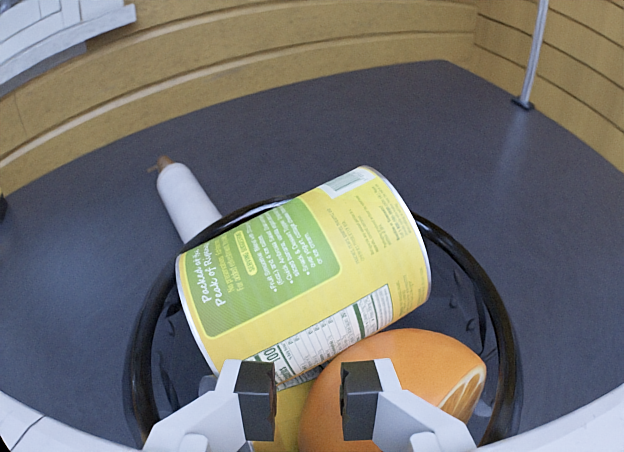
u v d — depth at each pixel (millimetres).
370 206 144
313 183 502
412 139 603
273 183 501
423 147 584
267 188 493
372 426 81
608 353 276
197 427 63
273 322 128
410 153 568
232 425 75
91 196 480
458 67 966
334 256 135
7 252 377
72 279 357
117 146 593
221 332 124
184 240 368
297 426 159
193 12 658
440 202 476
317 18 855
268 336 128
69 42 476
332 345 140
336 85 779
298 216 146
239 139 593
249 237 143
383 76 840
